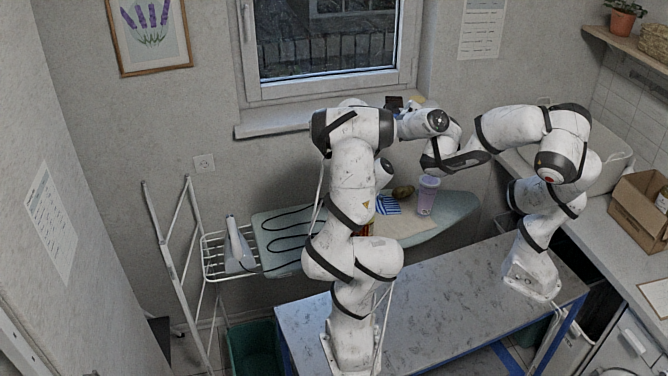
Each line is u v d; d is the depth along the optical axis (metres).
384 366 1.236
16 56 0.780
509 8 1.737
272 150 1.837
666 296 1.359
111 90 1.489
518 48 1.869
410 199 1.844
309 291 2.429
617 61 1.942
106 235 1.277
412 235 1.672
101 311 1.099
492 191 2.339
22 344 0.682
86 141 1.569
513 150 2.114
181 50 1.475
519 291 1.448
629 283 1.424
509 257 1.484
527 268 1.418
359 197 1.025
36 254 0.781
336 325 1.219
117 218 1.809
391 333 1.327
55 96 0.997
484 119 1.131
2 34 0.717
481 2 1.689
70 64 1.385
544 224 1.341
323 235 1.075
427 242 2.464
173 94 1.572
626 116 1.960
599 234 1.631
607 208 1.759
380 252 1.071
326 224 1.080
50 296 0.808
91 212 1.172
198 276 2.136
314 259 1.065
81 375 0.866
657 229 1.457
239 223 2.014
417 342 1.300
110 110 1.531
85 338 0.945
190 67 1.532
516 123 1.033
